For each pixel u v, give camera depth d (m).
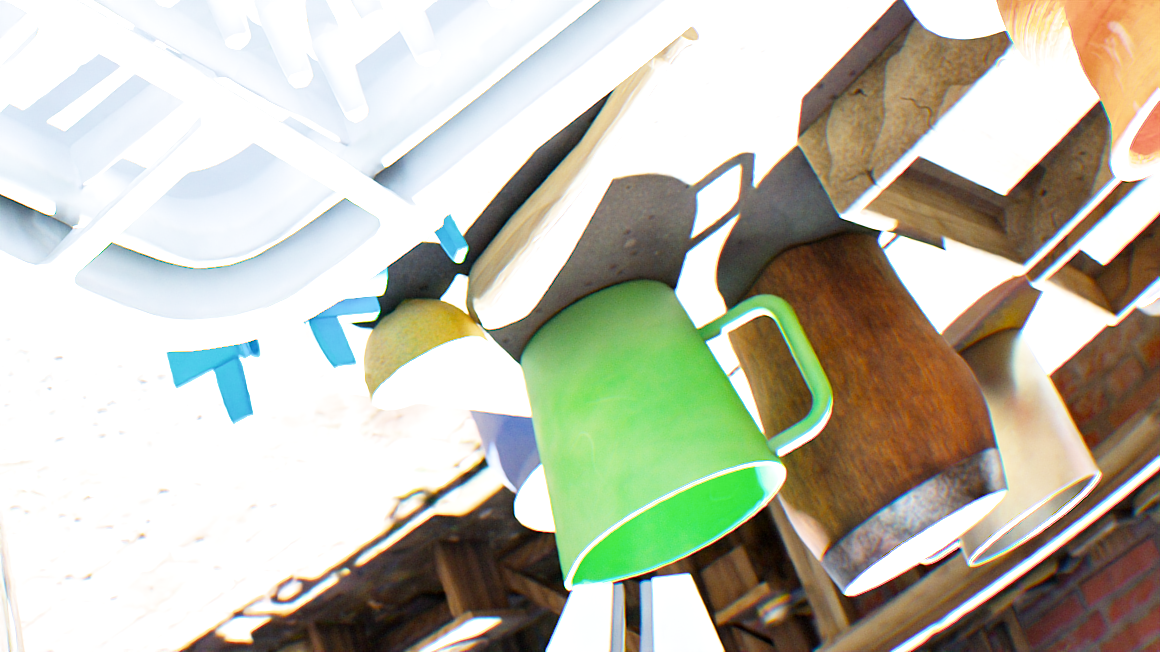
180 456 2.495
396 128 0.412
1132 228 0.823
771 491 0.604
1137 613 2.334
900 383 0.598
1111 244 0.829
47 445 2.355
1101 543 2.205
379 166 0.414
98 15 0.337
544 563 3.540
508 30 0.396
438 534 3.128
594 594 0.204
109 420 2.335
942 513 0.560
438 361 0.575
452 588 3.066
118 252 0.432
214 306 0.438
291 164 0.393
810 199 0.638
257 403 2.408
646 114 0.506
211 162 0.434
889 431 0.587
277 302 0.436
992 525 0.813
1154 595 2.309
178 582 2.973
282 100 0.402
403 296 0.600
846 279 0.652
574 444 0.604
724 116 0.561
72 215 0.397
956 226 0.641
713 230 0.632
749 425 0.582
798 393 0.636
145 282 0.433
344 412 2.521
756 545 3.092
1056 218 0.672
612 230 0.605
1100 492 2.029
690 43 0.487
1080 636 2.446
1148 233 0.841
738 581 2.716
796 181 0.621
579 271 0.624
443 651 3.107
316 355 0.620
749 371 0.686
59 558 2.739
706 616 0.182
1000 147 0.646
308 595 3.253
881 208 0.578
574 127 0.538
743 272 0.675
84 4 0.335
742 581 2.707
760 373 0.672
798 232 0.661
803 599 2.764
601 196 0.539
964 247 0.631
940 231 0.616
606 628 0.186
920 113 0.534
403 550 3.153
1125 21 0.352
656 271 0.646
